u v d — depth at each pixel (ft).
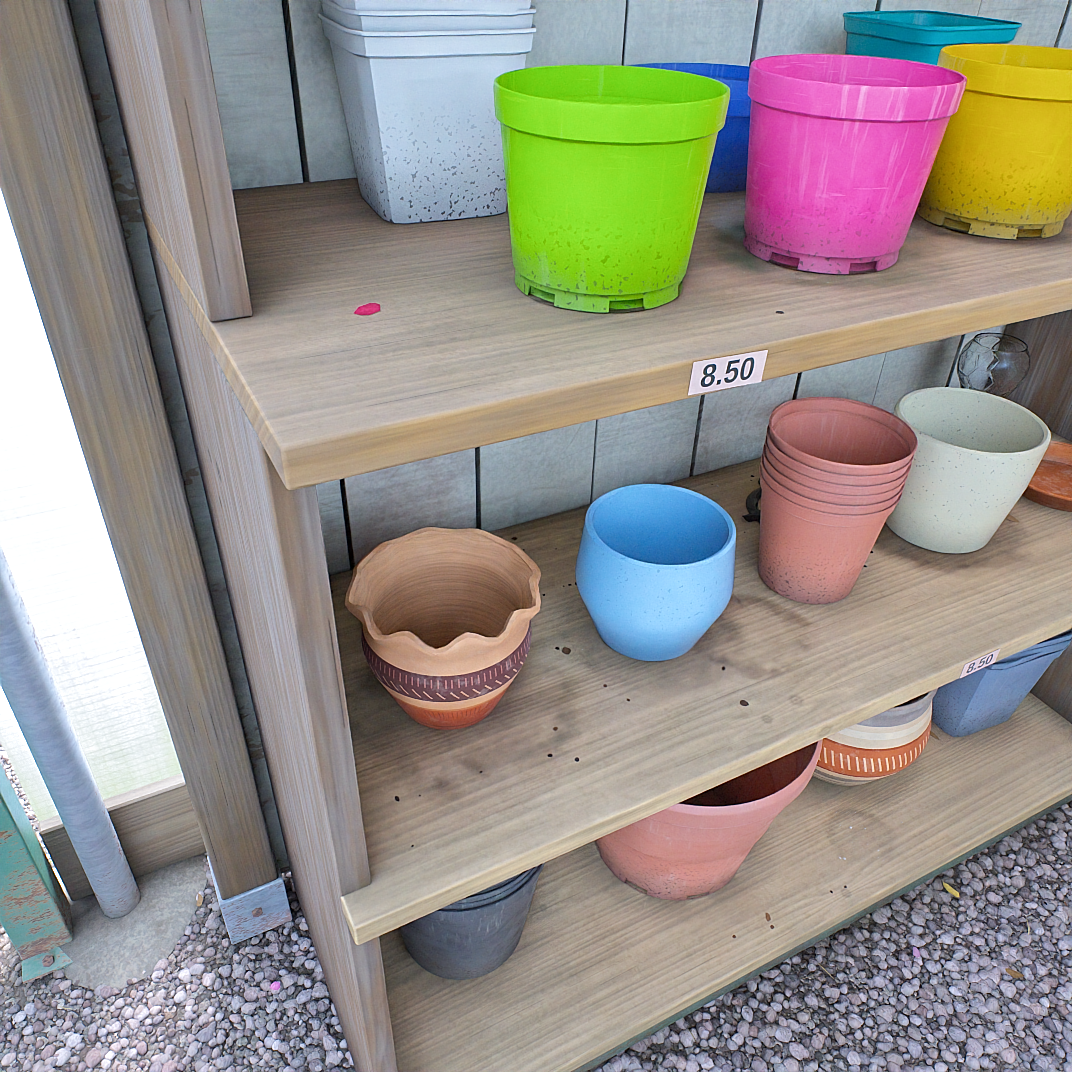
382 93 1.920
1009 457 3.008
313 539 1.557
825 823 3.914
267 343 1.543
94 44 2.053
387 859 2.220
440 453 1.392
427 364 1.490
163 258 2.053
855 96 1.668
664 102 1.781
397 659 2.326
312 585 1.608
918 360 4.074
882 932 3.868
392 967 3.341
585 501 3.544
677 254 1.676
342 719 1.822
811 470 2.734
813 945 3.816
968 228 2.185
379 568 2.536
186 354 2.144
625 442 3.493
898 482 2.777
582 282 1.653
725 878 3.568
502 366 1.491
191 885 3.939
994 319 1.869
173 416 2.600
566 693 2.698
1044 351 4.068
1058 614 3.060
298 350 1.523
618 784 2.426
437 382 1.436
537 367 1.491
